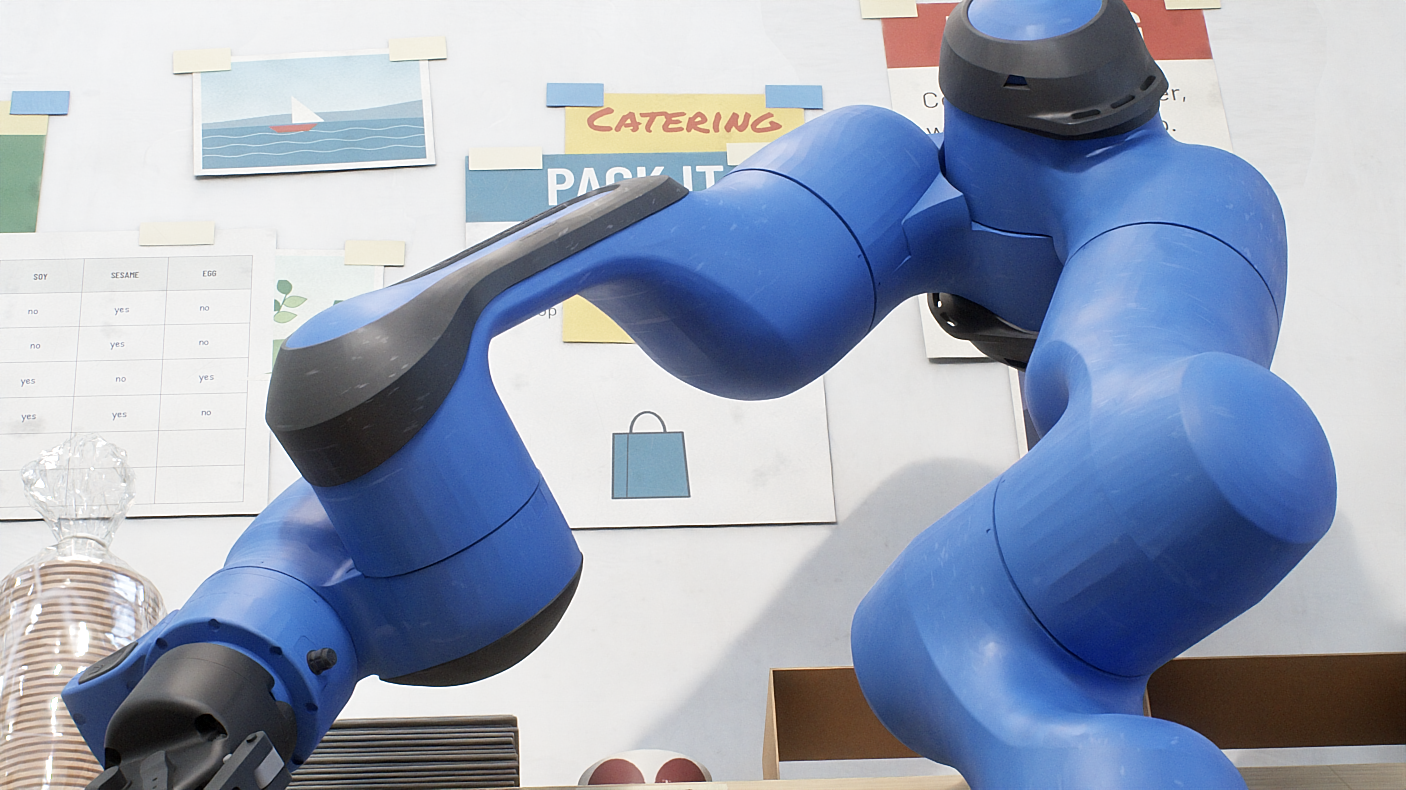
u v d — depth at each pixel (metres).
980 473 1.993
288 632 1.548
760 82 2.172
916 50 2.191
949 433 2.010
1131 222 1.647
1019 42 1.707
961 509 1.530
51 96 2.145
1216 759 1.416
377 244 2.081
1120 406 1.464
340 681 1.571
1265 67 2.192
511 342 2.038
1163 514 1.433
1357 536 1.974
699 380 1.721
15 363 2.017
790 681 1.752
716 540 1.959
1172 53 2.196
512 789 1.654
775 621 1.927
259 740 1.460
